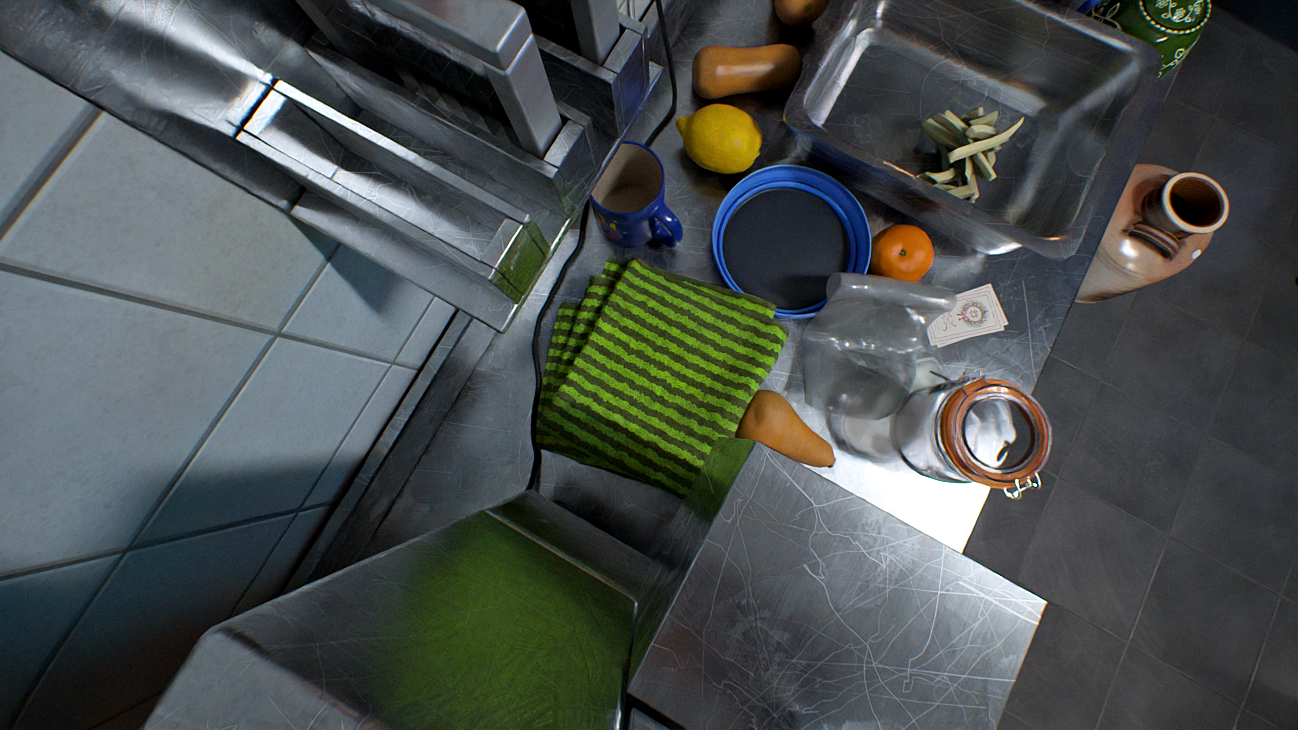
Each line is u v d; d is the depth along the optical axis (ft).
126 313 0.828
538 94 0.719
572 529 1.462
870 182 1.967
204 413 1.058
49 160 0.656
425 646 0.622
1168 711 4.430
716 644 0.771
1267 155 5.226
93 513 0.952
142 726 0.475
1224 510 4.687
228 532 1.309
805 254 2.056
